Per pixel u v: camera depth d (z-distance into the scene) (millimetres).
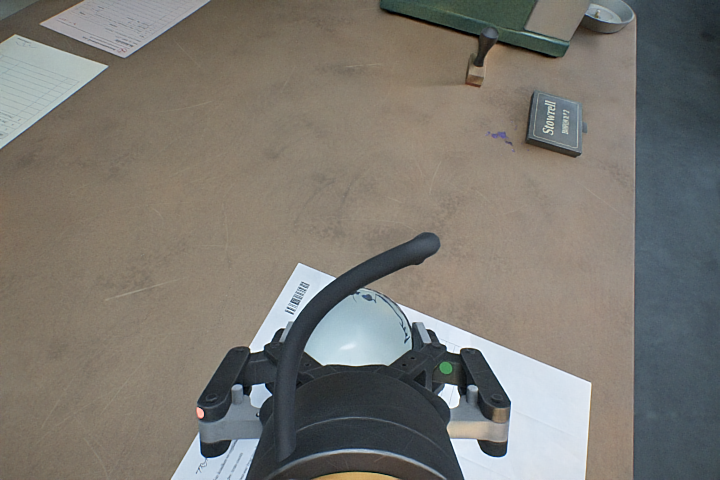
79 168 428
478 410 177
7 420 294
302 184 450
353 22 650
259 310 363
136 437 297
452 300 390
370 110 534
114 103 487
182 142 465
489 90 588
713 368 1315
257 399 320
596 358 373
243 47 579
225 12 625
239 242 399
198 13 615
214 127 484
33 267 361
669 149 1926
